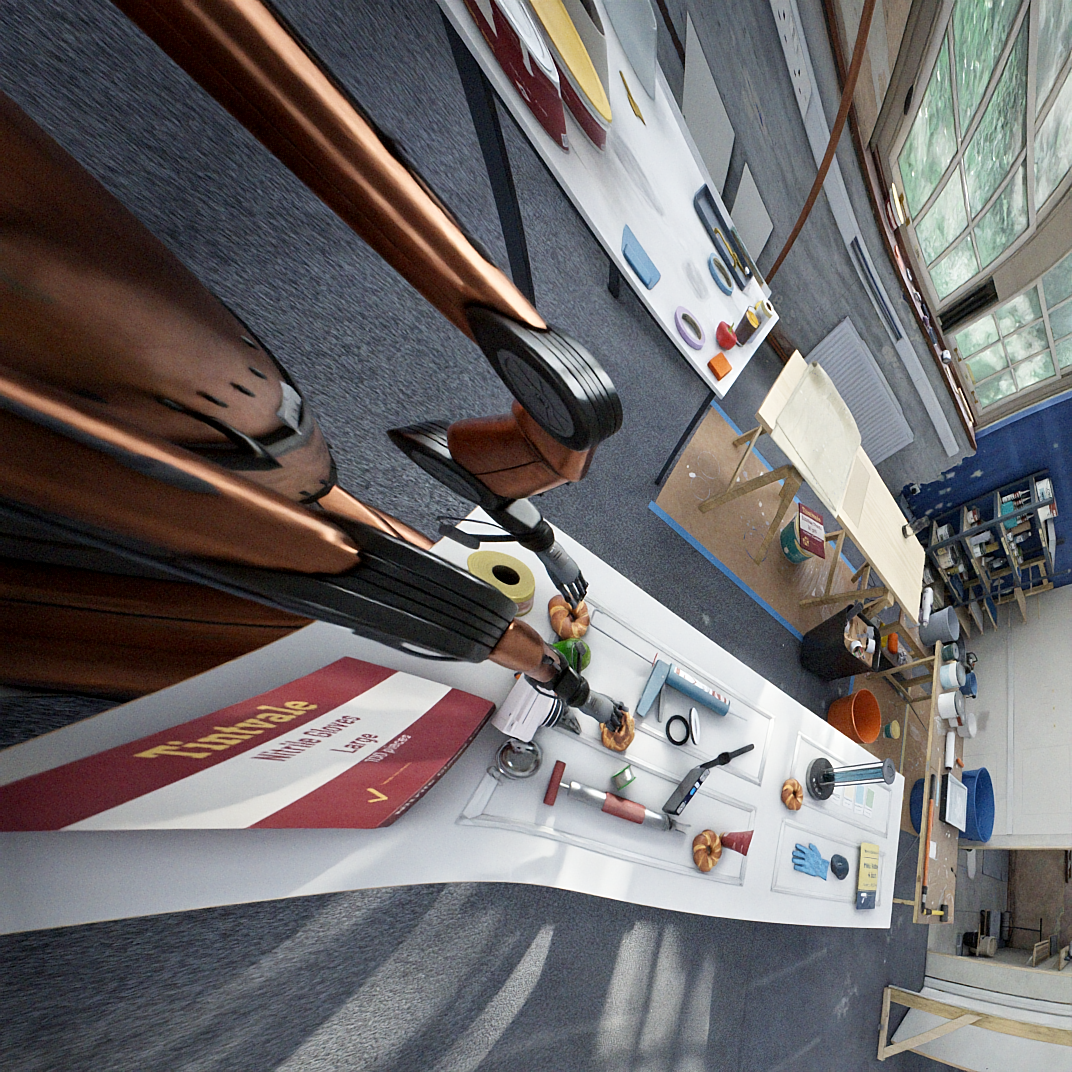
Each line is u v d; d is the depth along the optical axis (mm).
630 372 1369
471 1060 900
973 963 3384
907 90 1420
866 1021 2737
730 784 1166
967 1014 2540
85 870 431
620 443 1339
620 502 1357
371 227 310
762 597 2160
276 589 272
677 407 1588
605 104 826
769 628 2204
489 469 430
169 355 368
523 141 1206
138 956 715
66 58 814
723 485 1893
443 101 1096
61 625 581
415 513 897
